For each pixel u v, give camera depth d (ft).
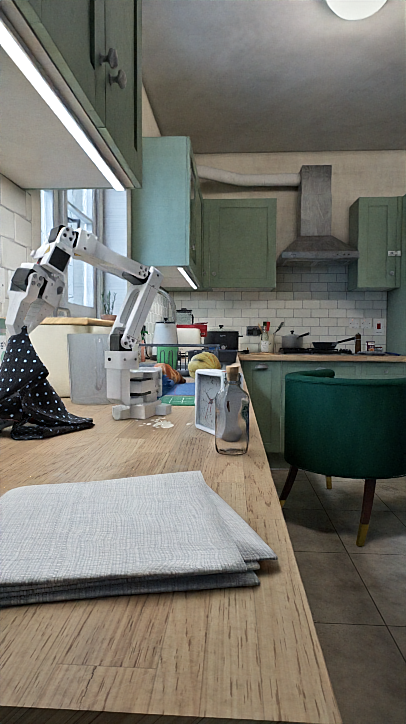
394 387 8.226
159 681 0.630
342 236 13.932
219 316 14.257
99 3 2.953
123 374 2.540
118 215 8.745
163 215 9.086
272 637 0.724
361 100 10.854
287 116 11.659
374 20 8.116
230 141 13.166
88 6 2.820
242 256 13.092
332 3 7.414
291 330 13.553
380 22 8.167
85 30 2.767
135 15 4.088
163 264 9.132
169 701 0.596
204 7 7.818
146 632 0.735
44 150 3.498
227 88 10.361
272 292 14.125
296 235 14.014
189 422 2.540
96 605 0.808
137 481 1.358
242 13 7.958
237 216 13.047
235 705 0.590
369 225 12.836
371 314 13.971
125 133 3.690
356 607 6.224
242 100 10.882
